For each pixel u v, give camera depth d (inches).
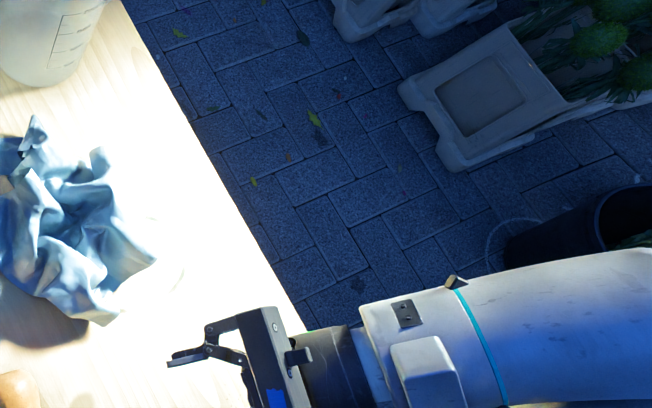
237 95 70.80
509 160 73.47
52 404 28.51
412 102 72.82
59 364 29.14
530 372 18.65
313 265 65.33
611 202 63.80
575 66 65.83
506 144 70.14
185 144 34.01
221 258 32.12
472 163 70.00
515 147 71.93
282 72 72.76
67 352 29.37
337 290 64.75
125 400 29.06
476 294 19.77
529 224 70.89
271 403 19.67
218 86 70.89
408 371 18.79
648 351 17.80
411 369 18.80
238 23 74.11
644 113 77.93
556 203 72.28
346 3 73.96
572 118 74.25
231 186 66.90
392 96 73.98
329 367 21.05
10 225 29.93
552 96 60.73
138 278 31.10
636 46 58.03
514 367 18.74
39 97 33.61
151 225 32.14
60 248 28.39
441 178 71.23
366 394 20.67
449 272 67.41
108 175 28.98
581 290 18.53
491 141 66.75
